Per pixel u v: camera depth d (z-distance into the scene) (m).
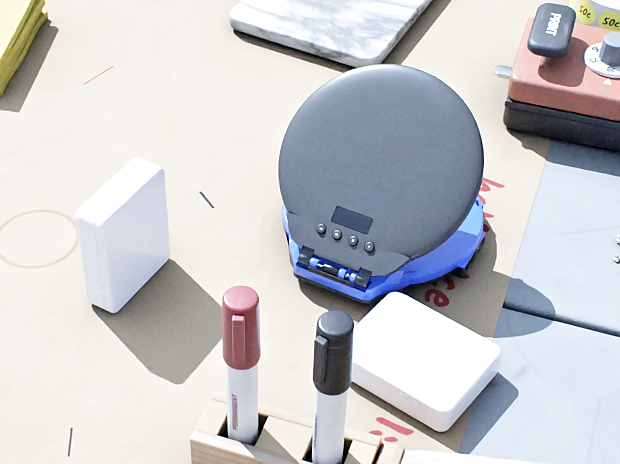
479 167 0.763
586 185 0.882
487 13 1.041
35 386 0.733
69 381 0.737
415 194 0.767
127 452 0.700
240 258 0.817
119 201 0.733
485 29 1.023
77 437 0.706
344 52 0.967
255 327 0.596
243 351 0.598
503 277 0.811
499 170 0.891
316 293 0.796
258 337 0.604
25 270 0.804
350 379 0.602
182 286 0.797
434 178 0.766
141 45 0.993
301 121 0.799
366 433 0.658
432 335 0.742
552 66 0.902
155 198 0.764
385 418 0.723
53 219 0.840
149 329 0.769
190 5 1.038
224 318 0.593
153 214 0.770
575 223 0.852
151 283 0.798
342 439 0.637
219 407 0.668
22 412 0.718
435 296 0.796
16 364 0.745
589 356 0.762
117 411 0.721
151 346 0.759
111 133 0.910
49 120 0.919
